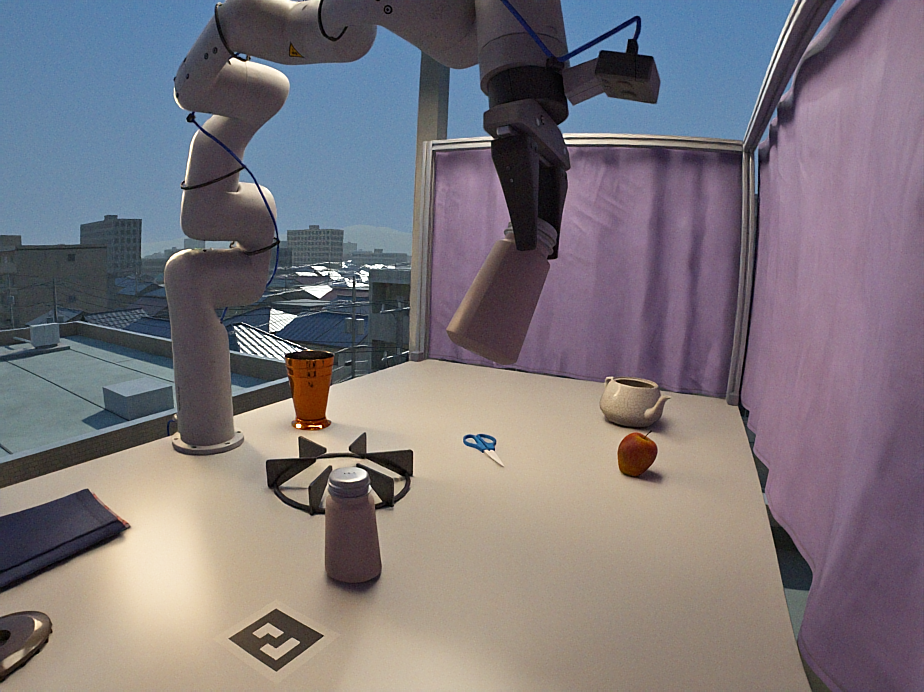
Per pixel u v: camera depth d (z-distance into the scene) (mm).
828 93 459
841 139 435
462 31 389
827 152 473
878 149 335
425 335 1492
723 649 336
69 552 394
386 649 356
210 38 474
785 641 334
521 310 353
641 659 339
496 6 340
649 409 904
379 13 354
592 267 1282
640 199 1205
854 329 409
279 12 478
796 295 602
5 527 403
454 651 358
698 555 490
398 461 689
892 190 289
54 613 325
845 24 419
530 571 477
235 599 394
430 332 1535
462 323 353
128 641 311
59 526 426
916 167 260
